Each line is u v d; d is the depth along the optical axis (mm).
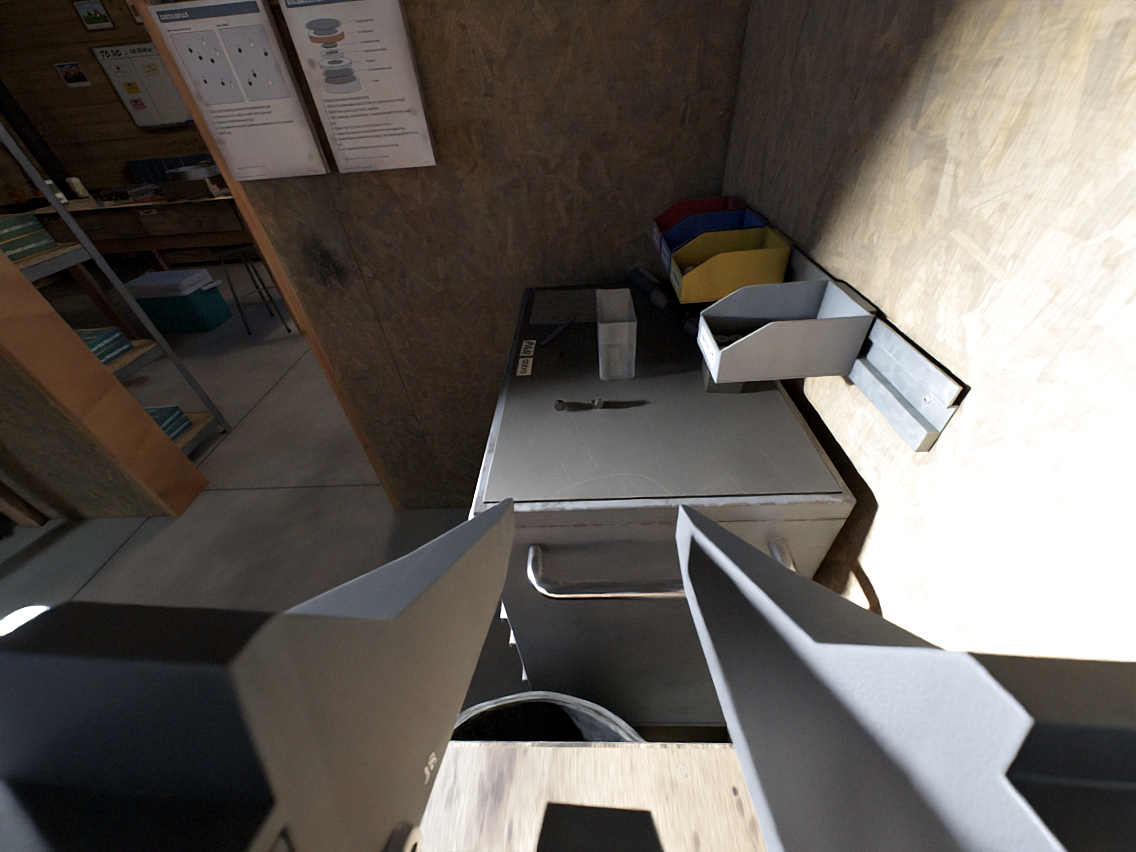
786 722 62
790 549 538
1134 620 254
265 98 859
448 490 1681
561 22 803
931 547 406
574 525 518
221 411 2429
